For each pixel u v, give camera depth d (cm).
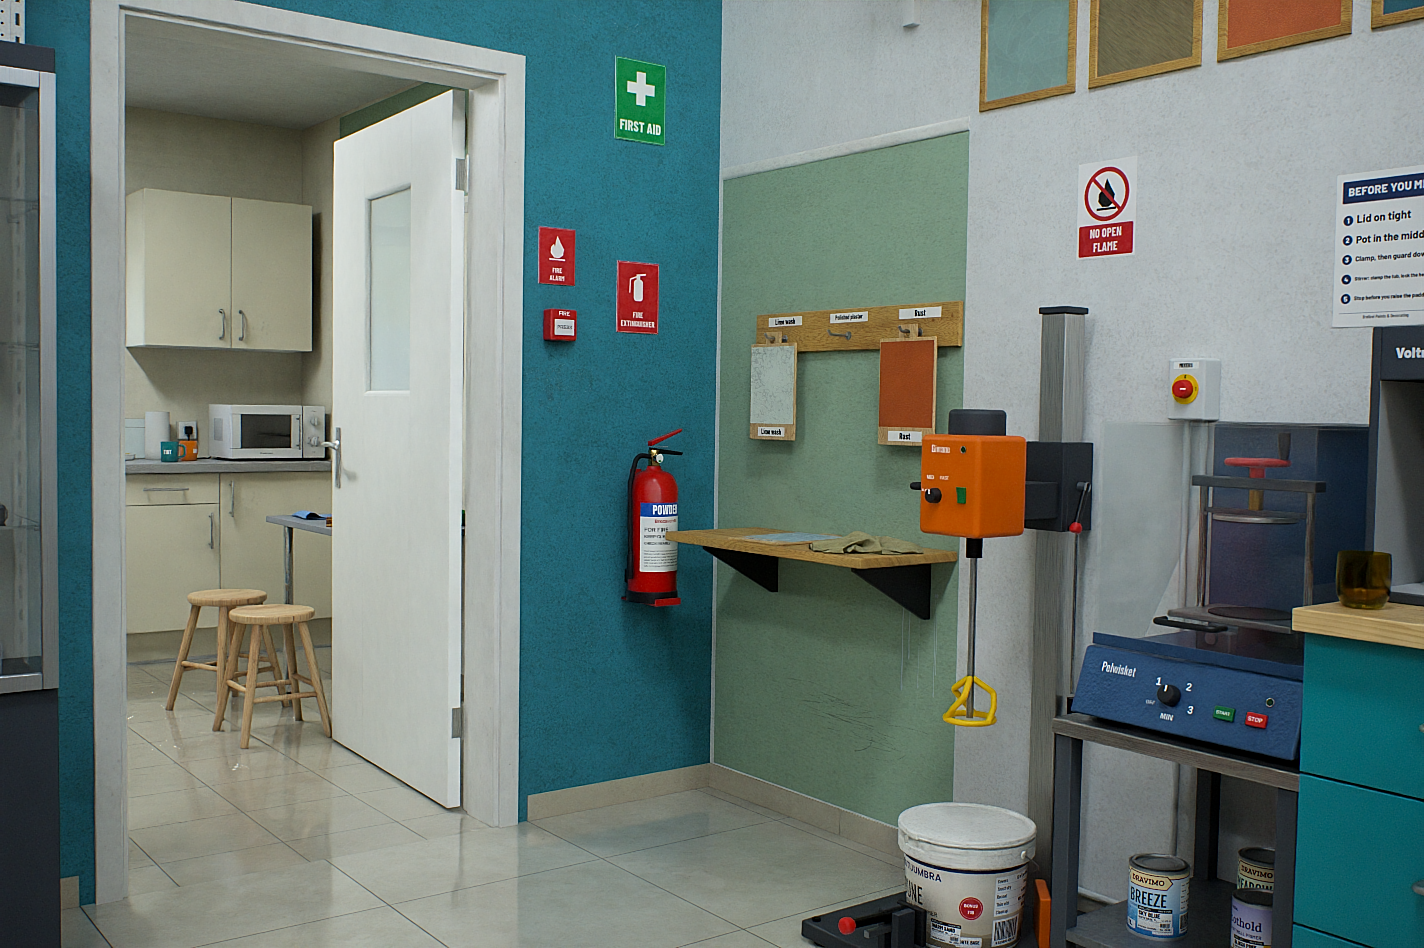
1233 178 283.3
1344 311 264.8
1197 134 289.9
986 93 335.7
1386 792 201.3
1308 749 210.1
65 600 313.6
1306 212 270.7
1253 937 237.9
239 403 687.7
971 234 341.0
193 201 637.1
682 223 414.7
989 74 334.8
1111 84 307.0
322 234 680.7
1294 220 272.8
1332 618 203.7
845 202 377.3
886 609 367.1
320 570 657.6
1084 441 314.6
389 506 432.9
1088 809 315.3
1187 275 292.4
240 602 515.5
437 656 403.5
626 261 402.6
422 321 409.2
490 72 372.9
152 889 330.4
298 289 669.7
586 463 398.0
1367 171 260.7
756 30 406.9
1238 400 283.3
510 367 379.7
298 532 650.1
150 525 608.5
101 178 312.6
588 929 310.4
